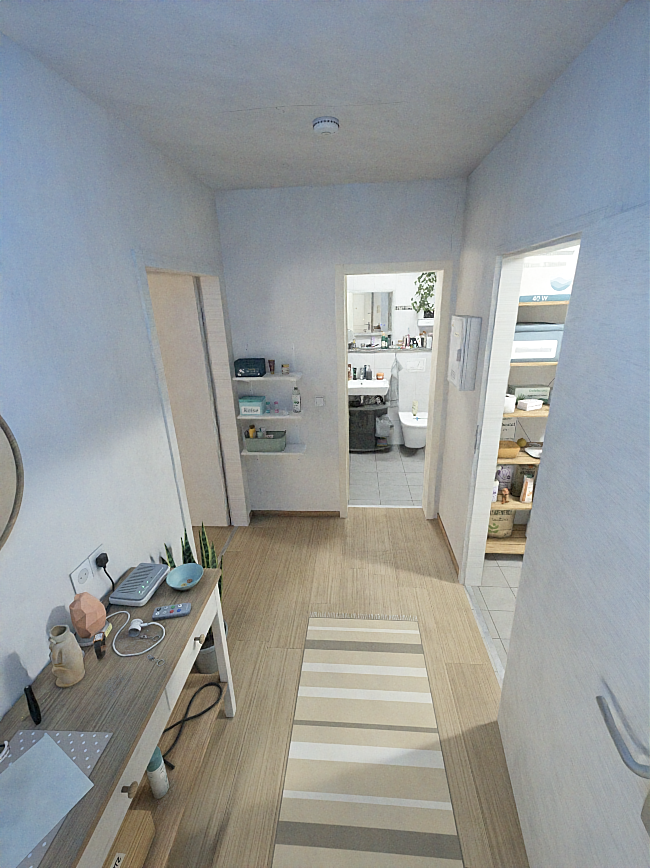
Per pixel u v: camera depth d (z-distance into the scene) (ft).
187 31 3.487
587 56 3.891
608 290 3.013
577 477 3.387
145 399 5.654
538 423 9.008
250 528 10.585
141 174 5.615
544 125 4.733
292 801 4.888
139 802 4.351
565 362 3.737
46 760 3.078
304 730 5.649
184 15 3.299
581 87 3.978
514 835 4.572
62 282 4.108
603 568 2.919
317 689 6.215
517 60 4.070
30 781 2.954
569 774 3.399
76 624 3.959
